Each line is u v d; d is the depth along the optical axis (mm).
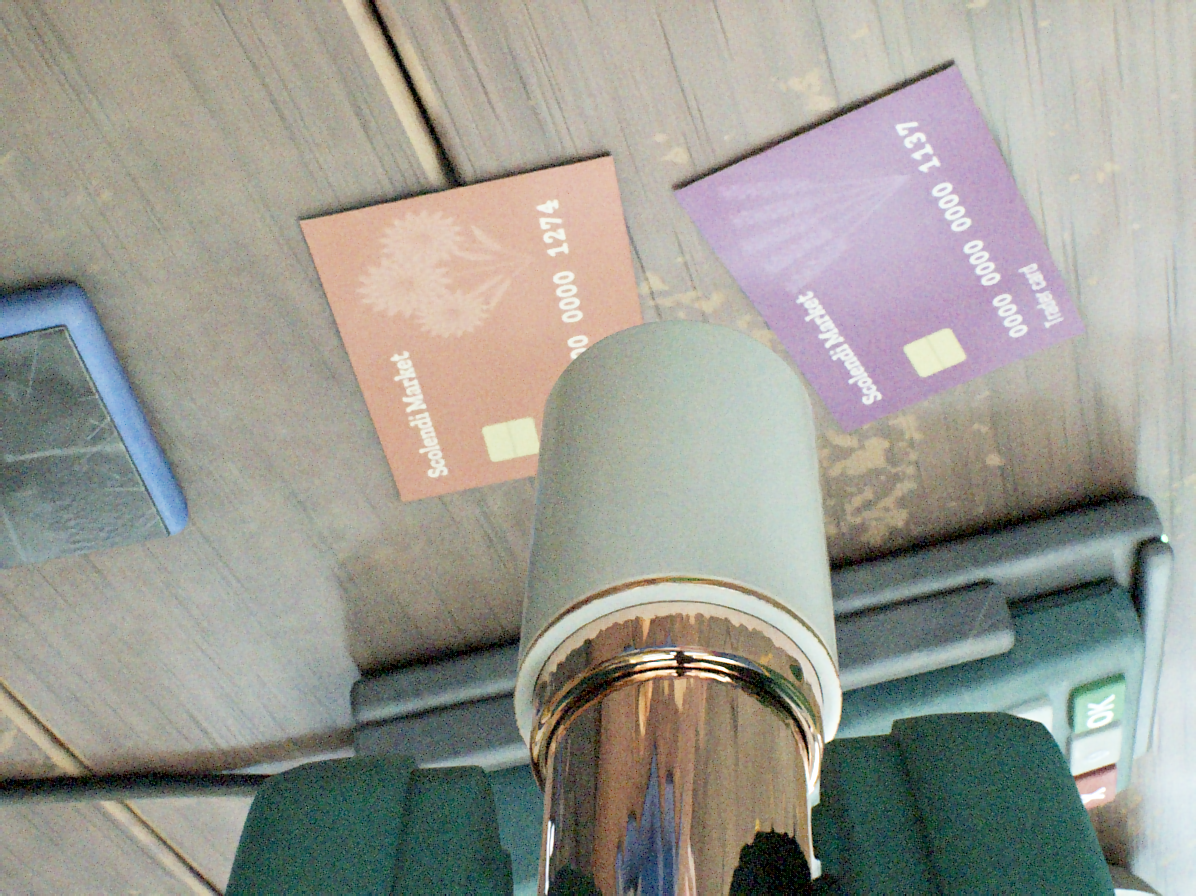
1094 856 81
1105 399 415
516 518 424
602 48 323
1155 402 419
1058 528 438
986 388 407
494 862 92
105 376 358
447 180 345
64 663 449
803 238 363
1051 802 84
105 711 467
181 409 383
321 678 466
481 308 368
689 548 109
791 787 101
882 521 441
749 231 360
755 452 118
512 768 447
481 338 375
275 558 425
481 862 90
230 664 457
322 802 90
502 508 421
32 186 332
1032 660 432
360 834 87
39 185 332
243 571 428
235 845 529
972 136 346
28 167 328
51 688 456
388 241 351
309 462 401
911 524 444
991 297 383
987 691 432
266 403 385
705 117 338
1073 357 402
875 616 436
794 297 376
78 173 331
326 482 406
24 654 444
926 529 446
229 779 492
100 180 333
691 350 124
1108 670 432
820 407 406
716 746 100
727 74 330
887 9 322
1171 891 646
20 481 377
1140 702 479
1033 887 78
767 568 109
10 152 325
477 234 352
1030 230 368
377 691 455
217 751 488
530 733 109
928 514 442
